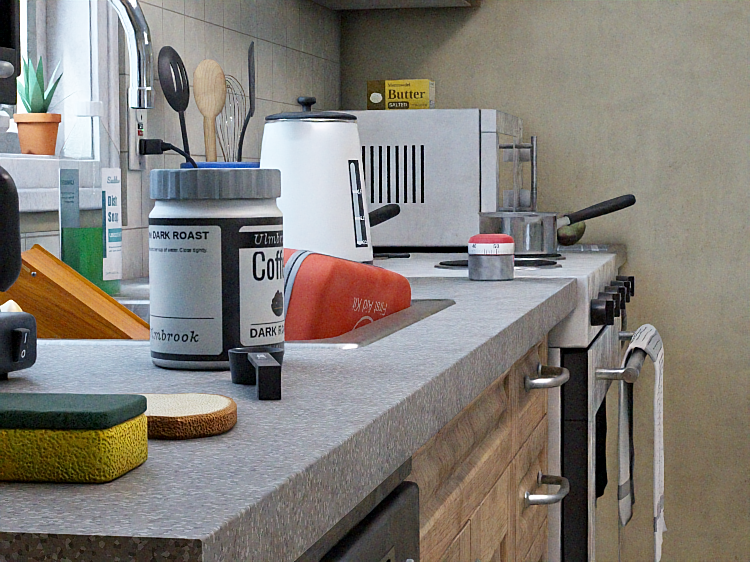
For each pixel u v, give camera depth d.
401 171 3.233
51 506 0.701
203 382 1.139
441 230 3.225
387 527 1.126
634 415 3.698
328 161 2.147
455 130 3.209
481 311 1.753
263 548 0.722
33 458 0.755
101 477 0.752
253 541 0.706
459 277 2.391
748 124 3.615
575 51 3.677
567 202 3.699
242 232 1.206
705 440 3.672
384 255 2.224
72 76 2.314
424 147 3.222
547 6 3.682
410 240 3.238
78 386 1.121
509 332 1.587
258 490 0.735
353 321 1.691
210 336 1.205
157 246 1.221
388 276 1.760
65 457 0.752
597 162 3.681
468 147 3.206
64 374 1.193
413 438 1.082
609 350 2.774
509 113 3.712
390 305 1.776
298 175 2.142
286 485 0.760
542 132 3.701
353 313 1.686
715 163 3.633
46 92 2.190
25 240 2.048
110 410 0.755
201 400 0.947
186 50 2.669
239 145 2.449
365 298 1.707
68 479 0.753
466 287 2.160
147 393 0.981
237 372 1.128
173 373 1.195
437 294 2.027
